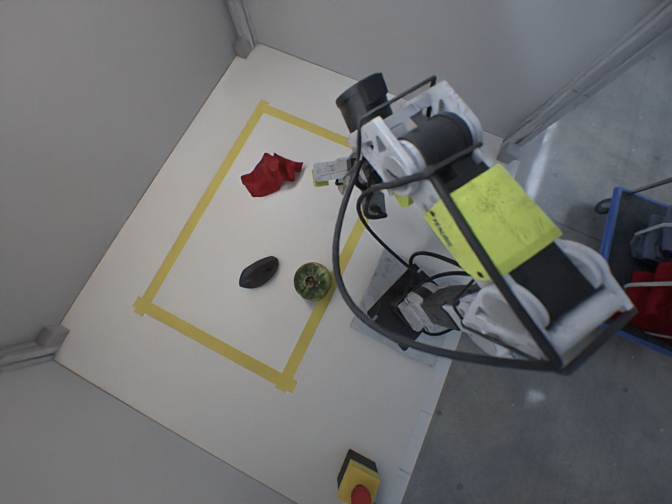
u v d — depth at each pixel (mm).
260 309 574
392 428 522
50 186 441
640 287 1032
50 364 538
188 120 665
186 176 644
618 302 162
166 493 401
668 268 973
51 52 367
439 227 204
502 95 558
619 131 1459
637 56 373
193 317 571
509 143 617
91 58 416
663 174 1400
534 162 1420
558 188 1386
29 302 490
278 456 513
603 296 166
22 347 500
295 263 595
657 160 1418
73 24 376
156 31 492
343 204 233
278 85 699
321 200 628
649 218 1126
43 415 426
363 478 458
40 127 393
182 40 551
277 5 598
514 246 173
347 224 614
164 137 619
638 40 357
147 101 539
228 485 465
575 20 394
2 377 455
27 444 372
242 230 613
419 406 530
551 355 150
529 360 157
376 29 549
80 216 512
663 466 1104
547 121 531
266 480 504
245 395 537
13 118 361
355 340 559
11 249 426
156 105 562
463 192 184
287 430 522
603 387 1175
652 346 1060
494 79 534
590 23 389
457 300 294
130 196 602
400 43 554
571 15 391
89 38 401
